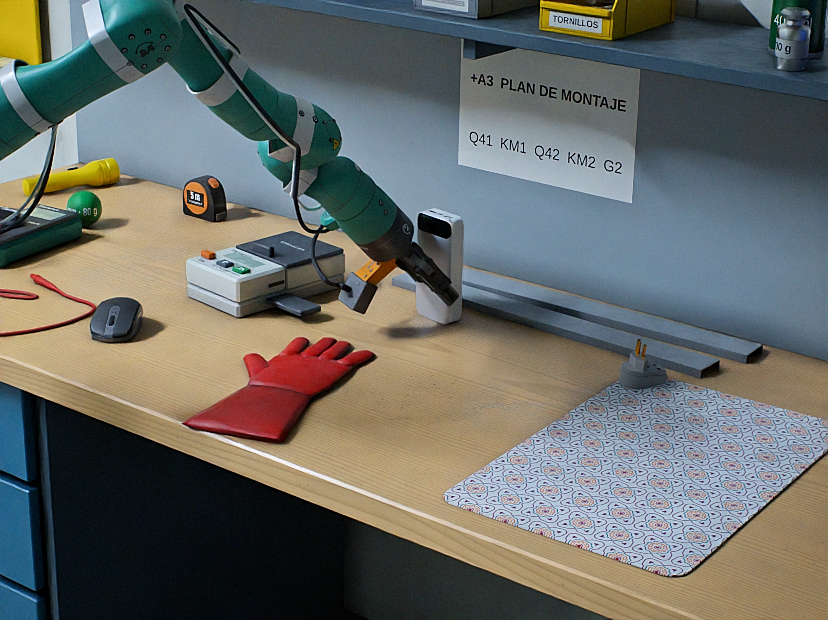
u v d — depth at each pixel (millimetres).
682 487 1886
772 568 1724
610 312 2368
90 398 2125
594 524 1801
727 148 2249
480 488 1876
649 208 2349
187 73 2001
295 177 2088
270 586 2760
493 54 2244
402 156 2599
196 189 2754
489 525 1800
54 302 2404
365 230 2214
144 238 2676
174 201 2862
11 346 2247
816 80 1912
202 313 2372
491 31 2160
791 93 1927
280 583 2780
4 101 1887
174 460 2504
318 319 2358
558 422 2043
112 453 2396
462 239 2312
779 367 2222
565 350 2265
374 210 2205
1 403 2302
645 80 2298
